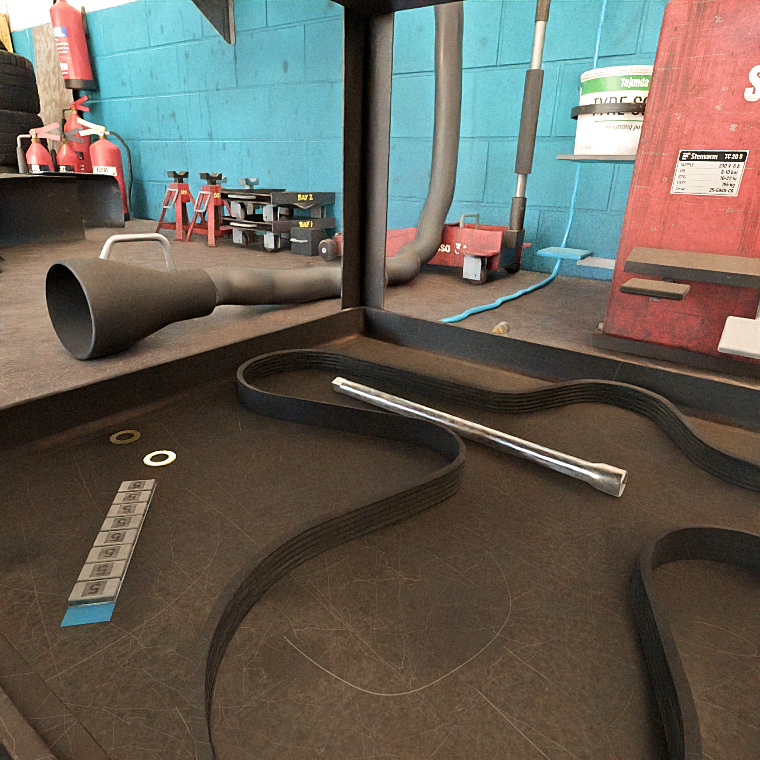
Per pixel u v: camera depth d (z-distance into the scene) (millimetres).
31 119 2907
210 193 2253
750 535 265
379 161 569
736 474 344
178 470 340
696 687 206
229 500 311
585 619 236
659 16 1510
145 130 3004
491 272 1886
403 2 474
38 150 2753
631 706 198
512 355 534
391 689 201
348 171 566
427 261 1666
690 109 864
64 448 362
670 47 857
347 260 600
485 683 204
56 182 2190
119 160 3005
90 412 386
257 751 178
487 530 293
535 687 204
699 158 875
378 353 575
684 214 910
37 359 898
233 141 2630
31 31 3396
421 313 1291
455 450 351
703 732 189
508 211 1922
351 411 391
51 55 3288
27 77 2867
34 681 199
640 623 229
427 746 181
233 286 1115
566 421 429
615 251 1751
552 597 248
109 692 195
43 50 3345
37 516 291
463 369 537
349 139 555
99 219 2772
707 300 926
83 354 913
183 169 2908
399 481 337
